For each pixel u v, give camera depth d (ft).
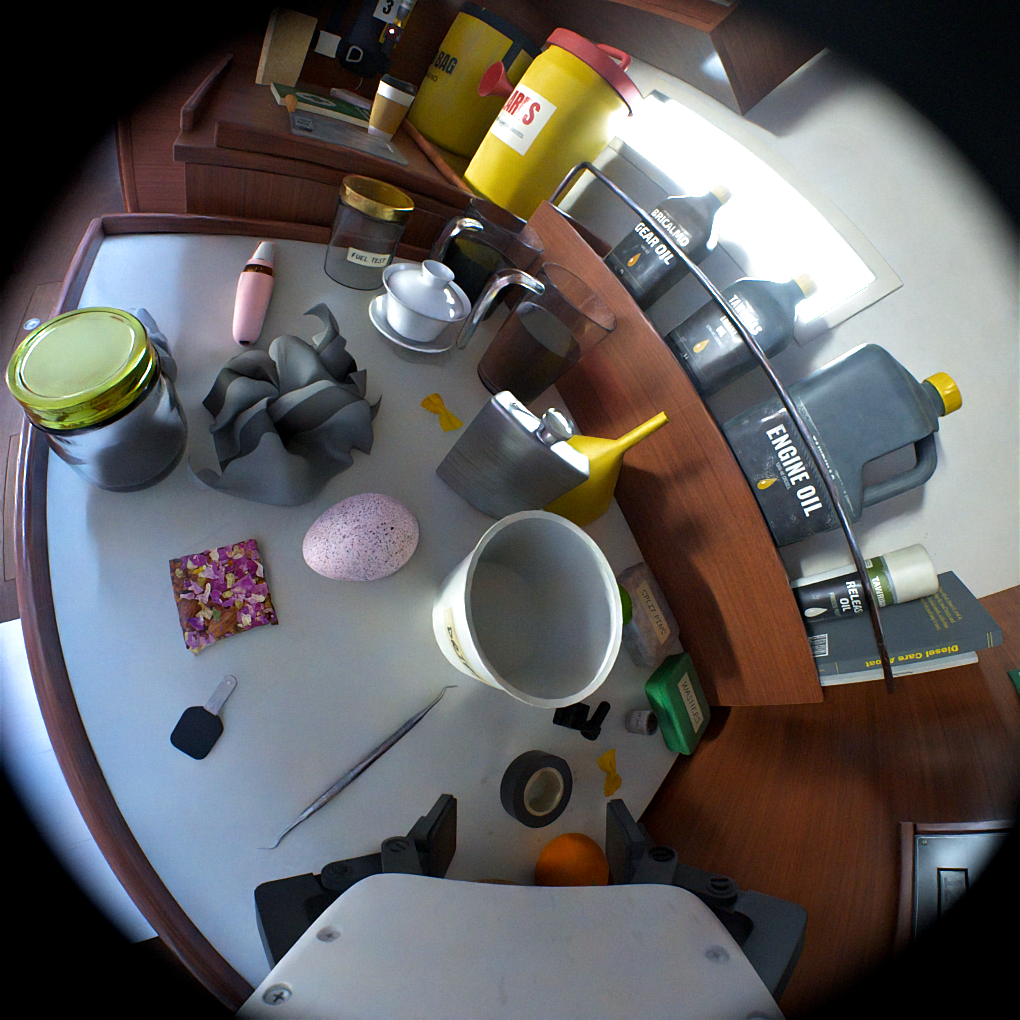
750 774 0.888
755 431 1.023
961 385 0.700
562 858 0.573
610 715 0.969
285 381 0.633
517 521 0.668
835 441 0.826
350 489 0.751
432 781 0.600
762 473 1.044
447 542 0.866
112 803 0.231
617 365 1.235
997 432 0.624
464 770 0.651
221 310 0.649
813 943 0.278
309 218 0.885
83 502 0.357
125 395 0.289
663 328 1.617
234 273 0.698
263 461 0.529
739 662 1.153
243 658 0.486
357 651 0.629
